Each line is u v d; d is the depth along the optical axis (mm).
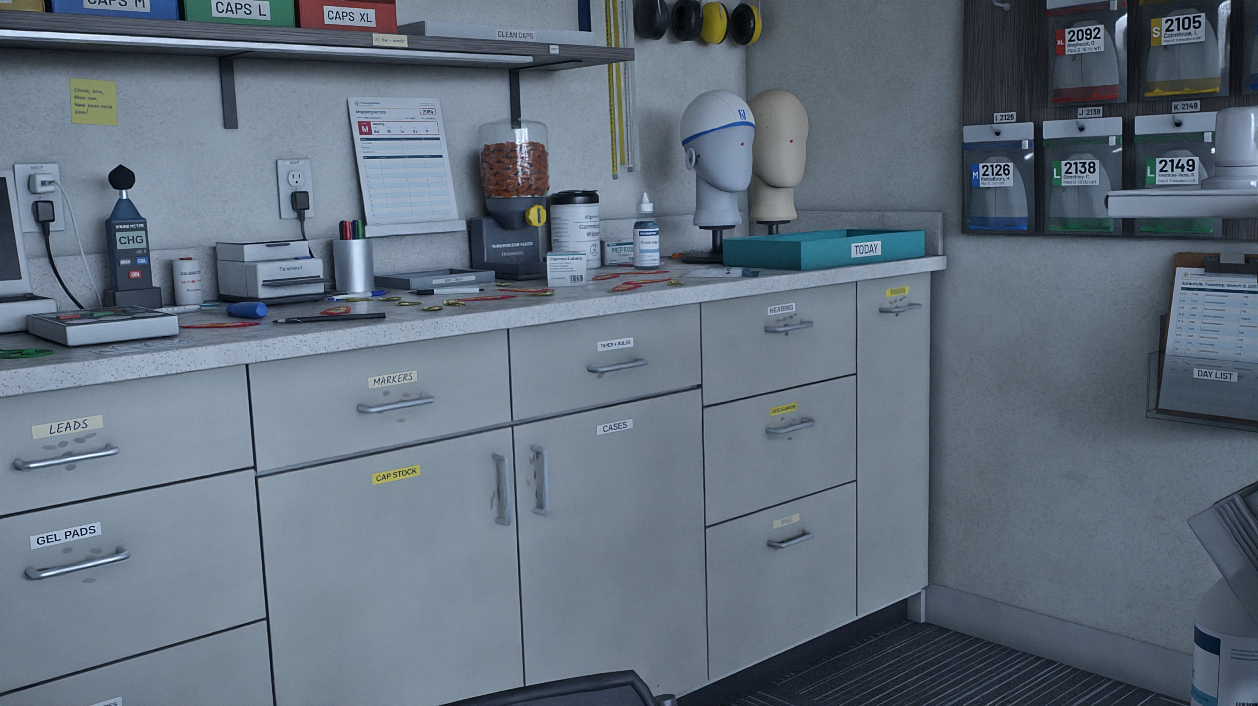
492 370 1933
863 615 2723
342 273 2274
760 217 2874
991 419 2692
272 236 2279
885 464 2690
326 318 1806
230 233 2223
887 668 2634
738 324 2317
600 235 2804
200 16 1907
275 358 1647
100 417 1525
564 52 2367
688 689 2321
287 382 1694
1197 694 1328
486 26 2303
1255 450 2269
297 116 2290
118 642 1568
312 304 2069
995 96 2565
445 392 1876
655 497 2210
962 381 2736
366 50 2093
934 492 2833
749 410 2363
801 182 3018
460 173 2550
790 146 2800
